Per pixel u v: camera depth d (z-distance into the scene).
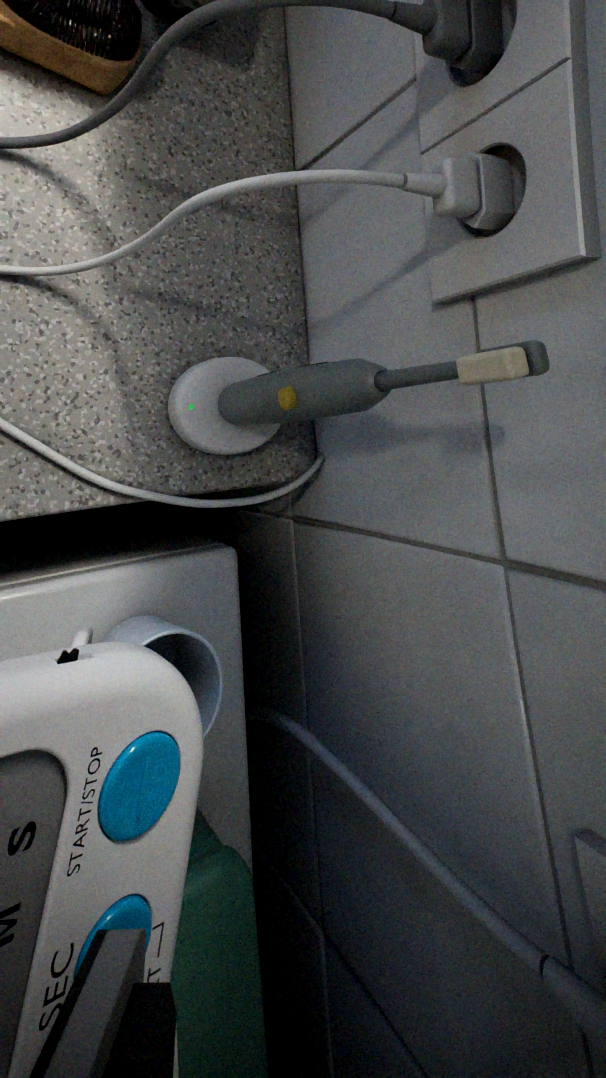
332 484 0.432
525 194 0.277
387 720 0.387
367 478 0.397
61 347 0.374
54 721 0.101
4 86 0.379
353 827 0.422
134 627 0.359
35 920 0.104
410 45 0.358
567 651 0.278
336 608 0.431
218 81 0.444
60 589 0.370
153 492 0.385
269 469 0.427
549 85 0.269
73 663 0.107
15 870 0.102
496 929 0.292
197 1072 0.308
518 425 0.294
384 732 0.390
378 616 0.391
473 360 0.203
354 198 0.404
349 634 0.419
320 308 0.442
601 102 0.261
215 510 0.619
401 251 0.364
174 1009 0.097
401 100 0.364
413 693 0.365
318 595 0.452
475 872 0.332
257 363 0.414
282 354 0.442
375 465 0.389
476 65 0.296
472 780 0.330
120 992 0.094
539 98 0.273
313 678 0.460
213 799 0.397
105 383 0.383
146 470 0.389
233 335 0.426
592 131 0.263
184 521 0.699
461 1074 0.351
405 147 0.361
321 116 0.437
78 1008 0.092
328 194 0.431
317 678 0.456
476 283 0.301
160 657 0.118
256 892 0.547
